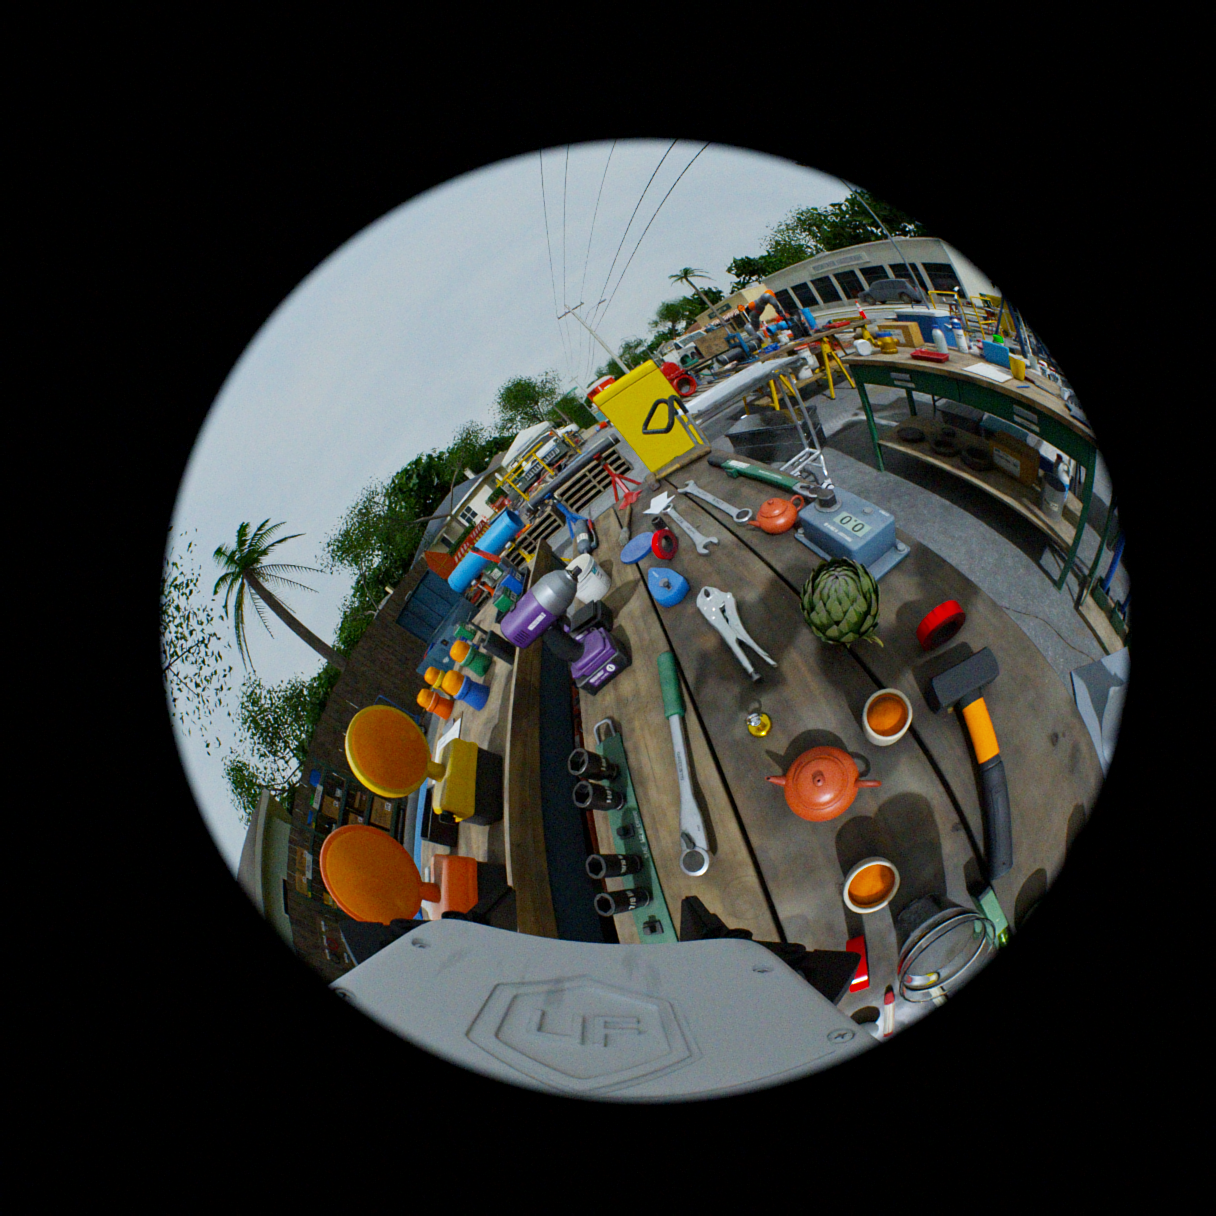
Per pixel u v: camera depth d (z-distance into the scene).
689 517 0.812
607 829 0.407
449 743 0.504
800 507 0.540
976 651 0.215
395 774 0.350
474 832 0.491
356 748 0.309
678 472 1.070
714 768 0.380
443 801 0.397
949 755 0.189
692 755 0.412
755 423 2.048
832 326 1.627
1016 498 0.470
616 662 0.589
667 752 0.440
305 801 1.445
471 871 0.319
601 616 0.694
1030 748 0.097
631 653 0.627
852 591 0.274
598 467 4.263
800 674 0.383
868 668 0.324
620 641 0.646
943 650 0.254
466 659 0.866
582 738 1.189
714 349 3.846
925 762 0.208
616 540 1.011
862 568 0.302
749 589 0.532
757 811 0.307
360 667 3.576
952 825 0.139
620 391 2.592
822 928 0.158
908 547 0.346
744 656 0.442
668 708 0.453
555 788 0.551
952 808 0.151
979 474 0.660
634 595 0.745
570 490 4.421
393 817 2.332
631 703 0.545
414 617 3.487
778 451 2.032
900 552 0.352
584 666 0.575
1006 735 0.137
